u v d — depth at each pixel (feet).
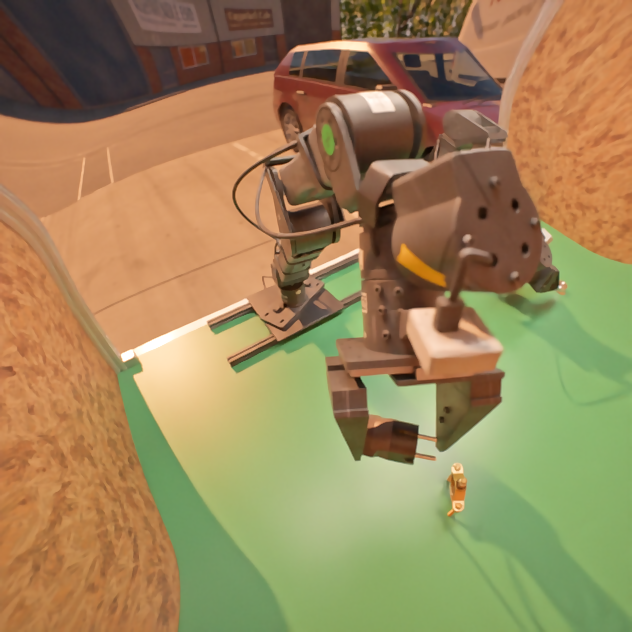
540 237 0.512
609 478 1.580
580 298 2.569
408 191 0.574
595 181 2.791
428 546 1.430
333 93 10.320
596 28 2.636
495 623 1.263
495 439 1.819
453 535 1.450
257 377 2.284
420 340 0.535
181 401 2.191
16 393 0.982
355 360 0.716
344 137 0.662
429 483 1.690
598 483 1.561
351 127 0.659
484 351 0.493
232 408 2.124
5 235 1.408
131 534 1.199
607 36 2.610
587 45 2.660
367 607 1.275
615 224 2.808
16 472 0.885
